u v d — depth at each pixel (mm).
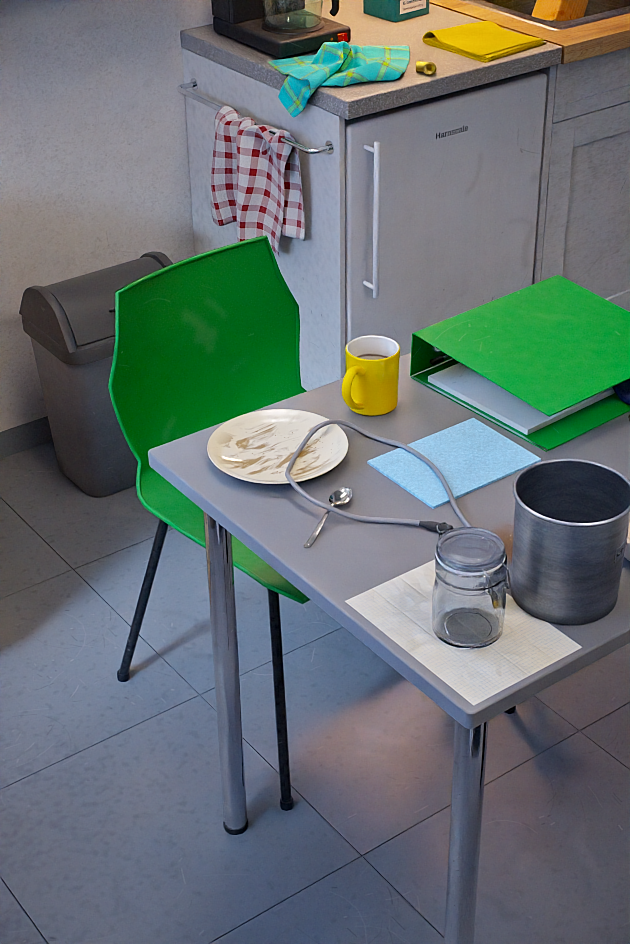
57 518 3271
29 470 3440
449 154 3107
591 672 2806
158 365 2510
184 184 3458
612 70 3318
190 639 2906
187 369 2563
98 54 3177
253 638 2906
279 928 2302
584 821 2484
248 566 2301
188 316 2533
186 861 2421
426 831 2469
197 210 3478
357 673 2813
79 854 2437
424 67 2968
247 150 3068
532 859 2414
